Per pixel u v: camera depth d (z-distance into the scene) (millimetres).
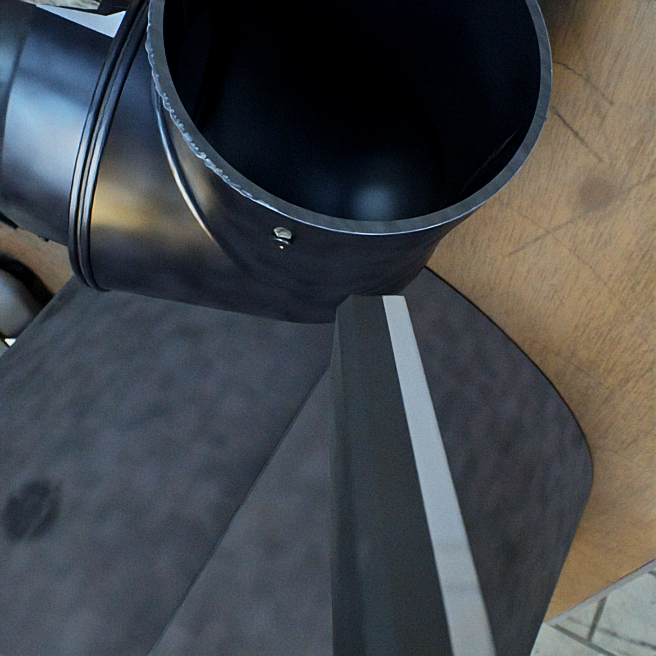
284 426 242
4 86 150
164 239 161
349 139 228
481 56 160
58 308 304
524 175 210
